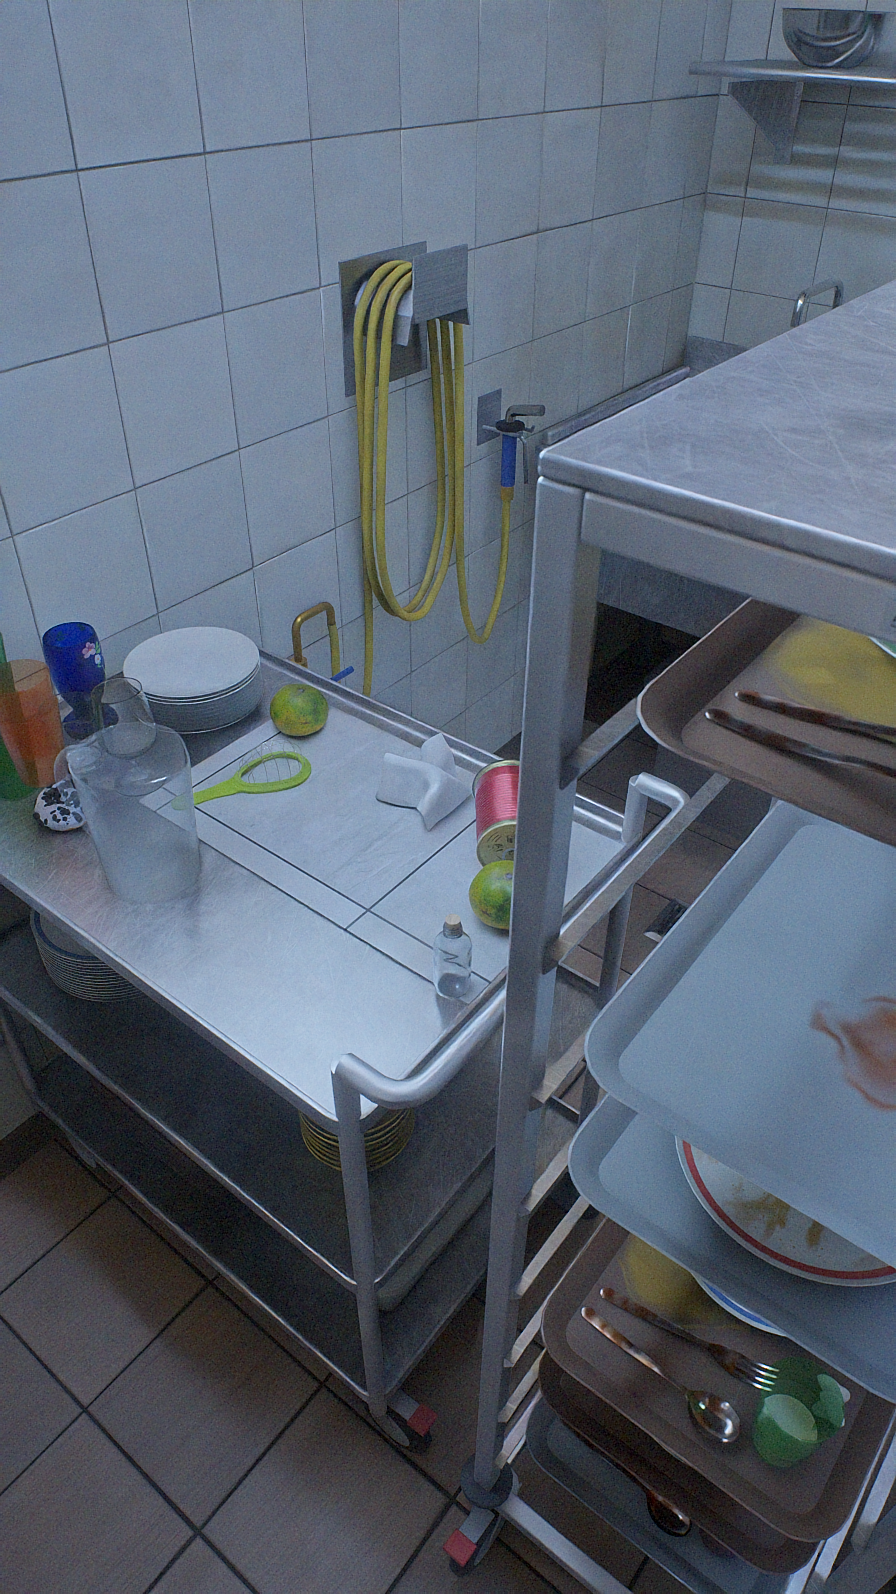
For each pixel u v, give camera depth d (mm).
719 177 2375
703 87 2220
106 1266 1685
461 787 1295
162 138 1280
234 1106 1332
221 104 1325
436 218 1729
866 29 1849
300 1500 1420
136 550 1510
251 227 1442
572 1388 1137
